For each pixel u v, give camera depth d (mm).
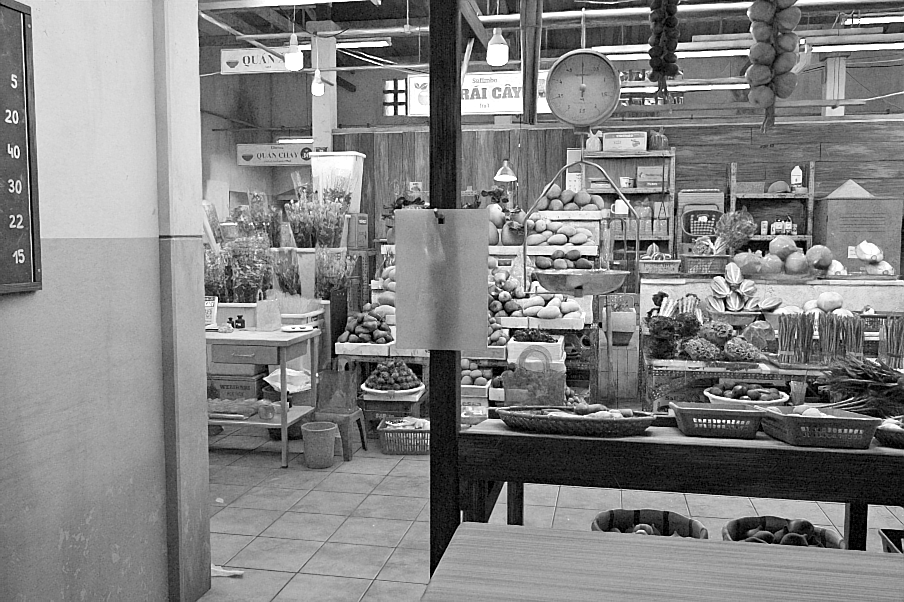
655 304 5705
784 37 1586
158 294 2529
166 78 2478
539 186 7754
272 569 2954
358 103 13024
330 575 2903
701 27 11367
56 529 2077
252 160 11277
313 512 3557
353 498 3745
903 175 7108
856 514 2316
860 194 6826
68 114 2097
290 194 12740
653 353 5145
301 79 13184
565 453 1659
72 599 2144
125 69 2339
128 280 2370
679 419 1866
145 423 2469
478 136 7833
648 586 144
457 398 1729
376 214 8099
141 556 2460
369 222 8121
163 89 2483
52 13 2031
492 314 5231
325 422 4346
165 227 2518
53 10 2034
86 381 2187
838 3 1910
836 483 1558
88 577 2209
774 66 1595
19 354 1936
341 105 13084
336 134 8118
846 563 155
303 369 5190
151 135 2476
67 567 2122
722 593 142
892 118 7094
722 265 5901
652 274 5745
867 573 150
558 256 5686
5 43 1857
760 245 7393
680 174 7483
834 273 5573
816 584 145
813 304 5447
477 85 5660
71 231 2116
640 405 5772
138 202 2414
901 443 1669
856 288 5499
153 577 2527
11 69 1877
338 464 4295
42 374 2016
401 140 7989
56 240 2059
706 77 11935
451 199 1681
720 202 7291
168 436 2573
